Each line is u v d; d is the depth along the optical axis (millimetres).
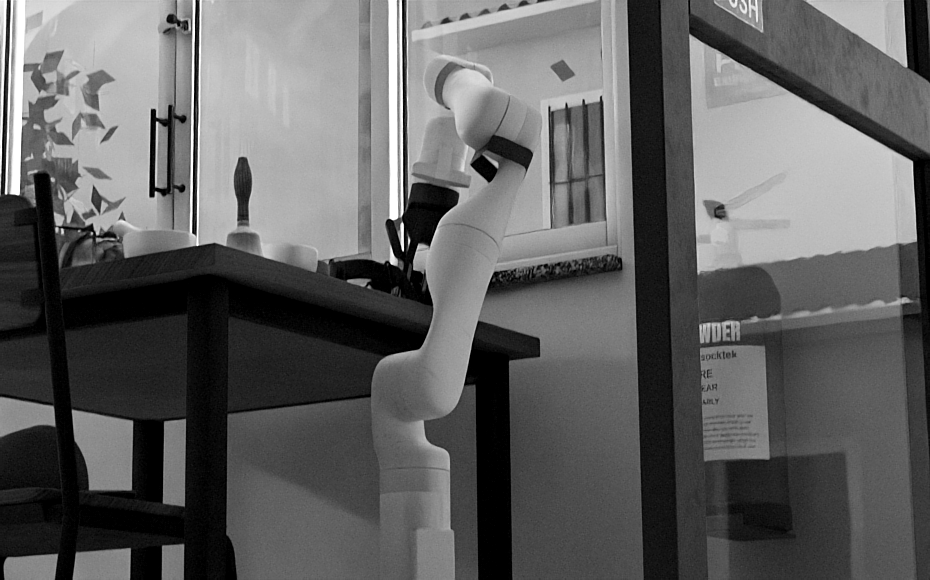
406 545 2852
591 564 3400
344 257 3816
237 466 3808
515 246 3668
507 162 3108
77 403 3590
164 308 2887
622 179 3484
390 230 3373
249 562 3760
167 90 4104
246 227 2986
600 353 3453
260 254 2973
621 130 3500
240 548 3775
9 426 4118
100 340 3065
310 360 3237
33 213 2813
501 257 3680
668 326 2374
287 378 3384
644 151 2426
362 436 3675
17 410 4113
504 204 3042
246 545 3769
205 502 2784
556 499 3453
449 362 2909
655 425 2362
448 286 2954
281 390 3491
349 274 3286
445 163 3344
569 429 3461
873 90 2955
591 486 3422
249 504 3780
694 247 2445
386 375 2914
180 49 4103
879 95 2971
